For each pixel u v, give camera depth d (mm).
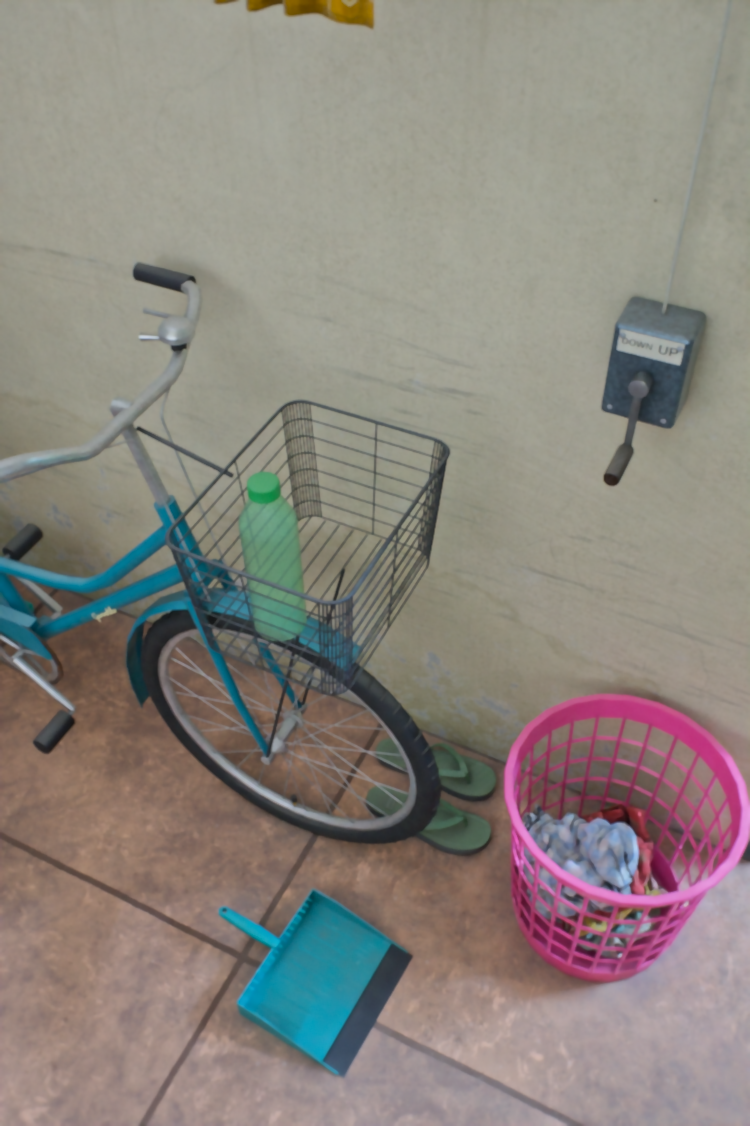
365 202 1401
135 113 1477
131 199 1588
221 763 2027
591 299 1343
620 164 1208
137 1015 1794
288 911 1924
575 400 1460
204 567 1605
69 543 2363
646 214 1234
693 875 1963
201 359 1755
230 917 1854
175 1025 1781
